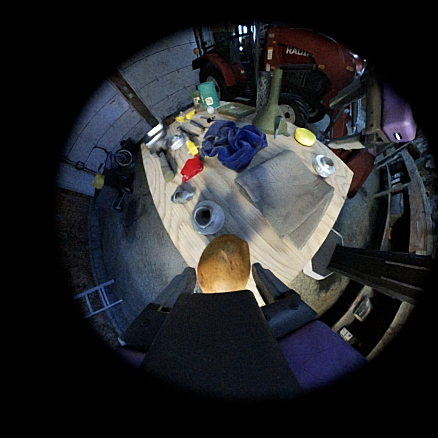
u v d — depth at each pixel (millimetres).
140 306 625
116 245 865
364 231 772
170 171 178
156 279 760
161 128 285
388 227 477
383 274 146
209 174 194
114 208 810
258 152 203
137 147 1379
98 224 1005
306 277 734
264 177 167
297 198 166
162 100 1180
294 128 228
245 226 168
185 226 172
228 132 184
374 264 213
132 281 727
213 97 234
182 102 1622
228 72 542
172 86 1020
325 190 159
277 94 124
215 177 192
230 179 189
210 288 81
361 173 565
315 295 669
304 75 369
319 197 161
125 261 801
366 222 796
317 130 1203
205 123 252
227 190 184
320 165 169
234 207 176
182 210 179
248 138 191
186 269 86
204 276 87
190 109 315
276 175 175
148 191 1041
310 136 183
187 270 85
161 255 833
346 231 802
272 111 165
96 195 549
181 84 1113
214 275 84
